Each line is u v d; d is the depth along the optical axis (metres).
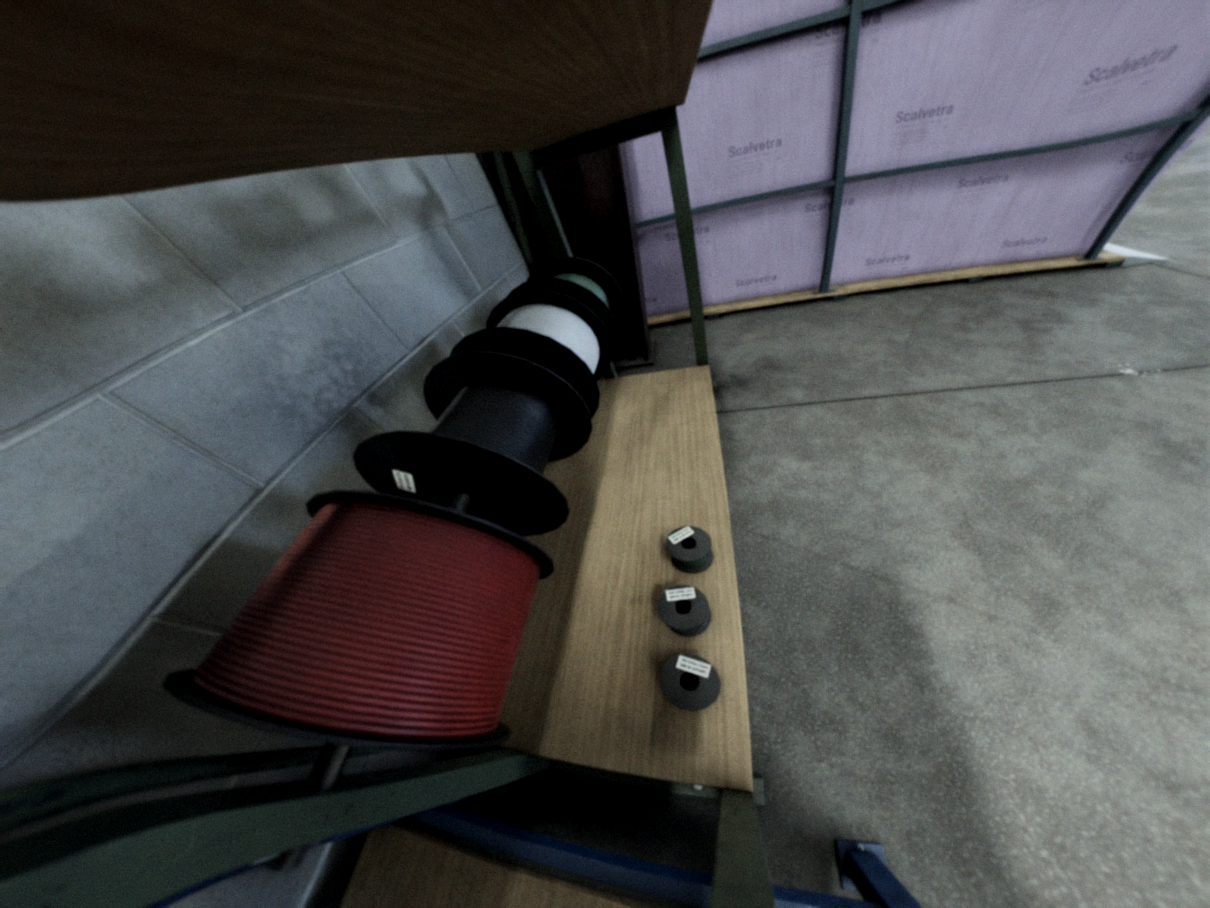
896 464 0.836
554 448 0.645
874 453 0.879
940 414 0.909
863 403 1.020
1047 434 0.766
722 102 1.042
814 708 0.531
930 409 0.932
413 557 0.274
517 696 0.545
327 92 0.141
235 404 0.394
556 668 0.566
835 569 0.695
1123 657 0.437
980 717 0.451
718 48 0.900
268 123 0.146
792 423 1.039
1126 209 1.032
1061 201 1.103
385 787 0.266
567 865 0.346
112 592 0.268
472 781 0.366
